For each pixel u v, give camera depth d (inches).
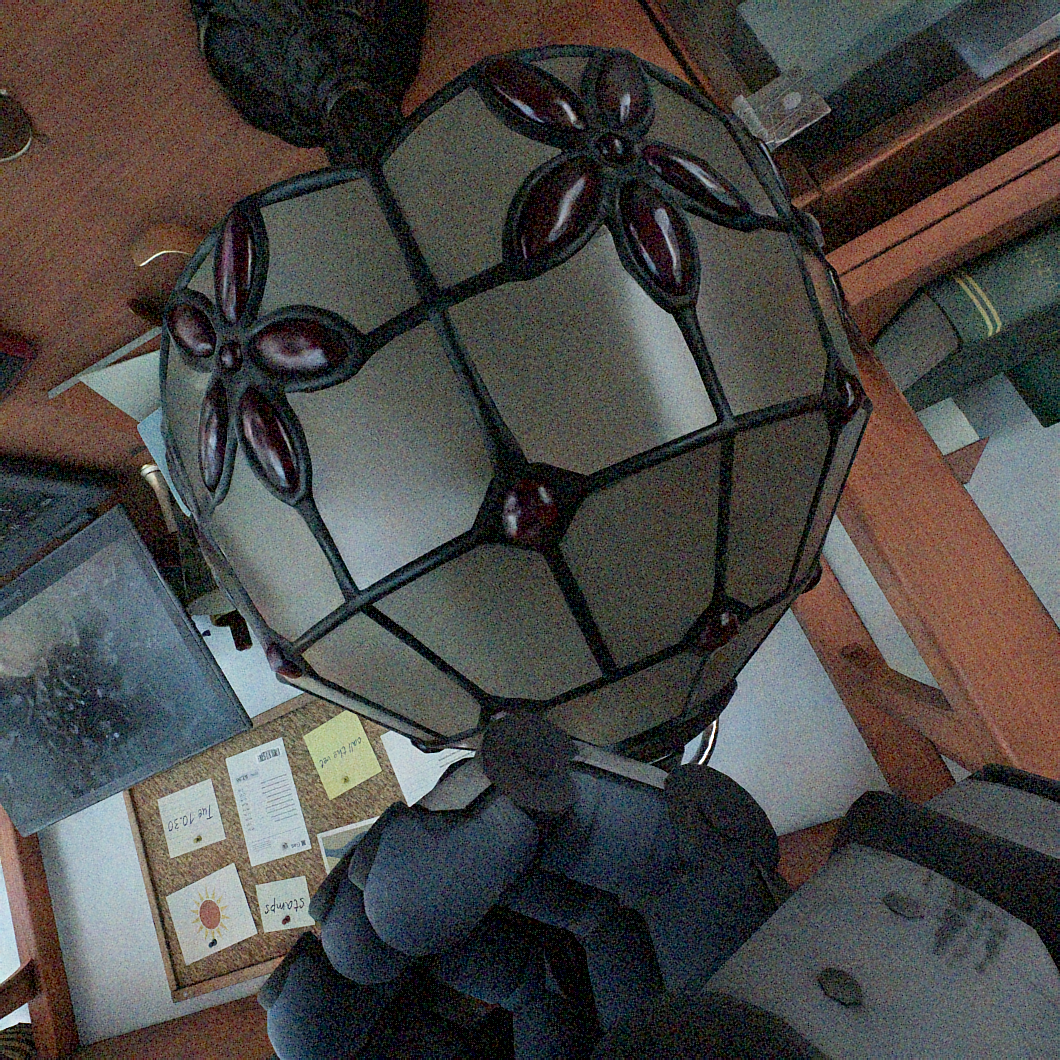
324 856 26.24
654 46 11.69
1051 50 9.32
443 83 10.21
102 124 8.63
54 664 18.59
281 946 26.65
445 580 3.33
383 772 25.63
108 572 17.25
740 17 14.16
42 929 30.71
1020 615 8.80
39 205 9.32
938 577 9.21
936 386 13.33
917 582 9.30
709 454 3.24
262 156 10.08
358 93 7.49
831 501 4.58
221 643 29.94
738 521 3.62
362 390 3.22
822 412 3.66
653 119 3.55
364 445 3.27
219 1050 22.32
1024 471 18.85
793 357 3.53
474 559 3.24
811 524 4.17
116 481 17.47
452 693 4.08
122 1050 26.77
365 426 3.24
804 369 3.57
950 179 11.85
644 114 3.47
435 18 9.17
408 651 3.77
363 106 7.34
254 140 9.77
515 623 3.56
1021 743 8.66
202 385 3.90
